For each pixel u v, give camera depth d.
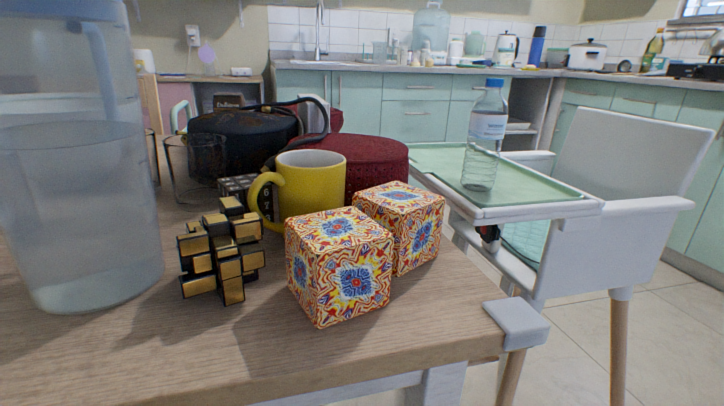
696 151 0.656
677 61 2.111
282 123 0.599
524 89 2.636
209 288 0.313
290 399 0.322
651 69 2.076
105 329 0.285
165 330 0.287
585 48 2.368
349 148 0.497
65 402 0.227
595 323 1.427
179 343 0.275
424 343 0.284
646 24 2.382
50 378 0.242
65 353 0.262
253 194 0.378
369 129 2.177
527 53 2.867
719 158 1.599
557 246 0.619
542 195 0.599
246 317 0.304
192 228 0.325
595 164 0.841
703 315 1.497
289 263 0.329
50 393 0.232
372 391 0.347
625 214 0.604
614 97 2.044
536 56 2.377
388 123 2.195
